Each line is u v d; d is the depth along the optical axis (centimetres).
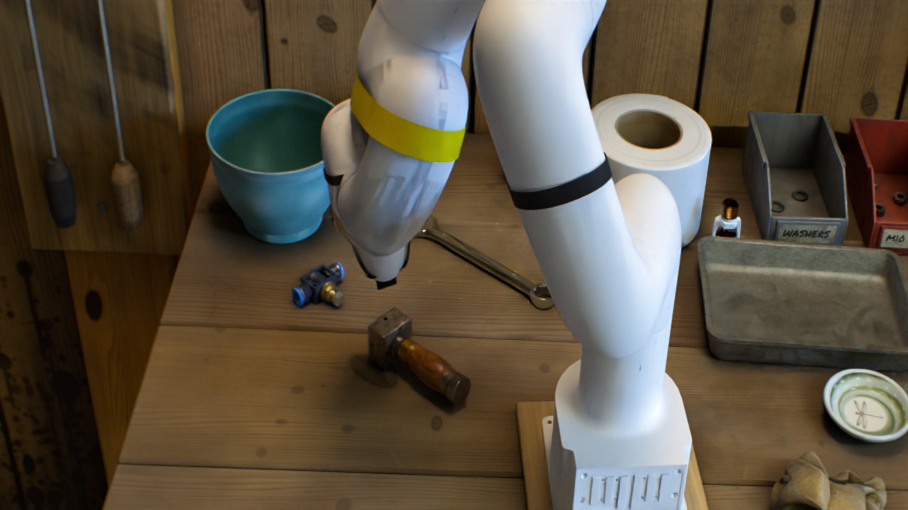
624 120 151.7
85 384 187.6
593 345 99.6
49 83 142.4
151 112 145.0
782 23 160.4
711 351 137.7
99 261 158.6
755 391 134.9
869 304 146.7
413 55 100.5
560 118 89.5
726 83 164.8
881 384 134.4
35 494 199.2
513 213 154.2
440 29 99.5
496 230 151.4
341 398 128.7
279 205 139.5
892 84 165.8
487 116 91.7
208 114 163.9
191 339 133.1
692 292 146.1
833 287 148.4
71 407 189.9
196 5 155.5
